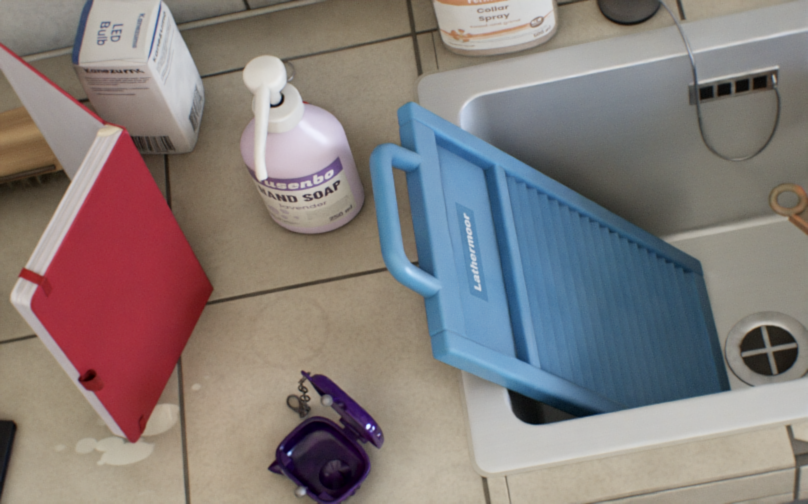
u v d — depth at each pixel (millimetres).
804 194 1371
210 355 1223
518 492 1134
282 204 1220
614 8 1298
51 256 1034
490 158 1260
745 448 1122
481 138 1332
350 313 1220
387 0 1351
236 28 1362
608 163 1385
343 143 1190
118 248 1099
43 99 1148
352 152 1287
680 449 1129
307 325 1221
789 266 1453
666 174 1408
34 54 1379
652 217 1459
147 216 1125
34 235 1299
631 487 1122
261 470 1173
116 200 1081
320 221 1237
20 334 1258
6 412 1228
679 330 1379
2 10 1329
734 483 1127
